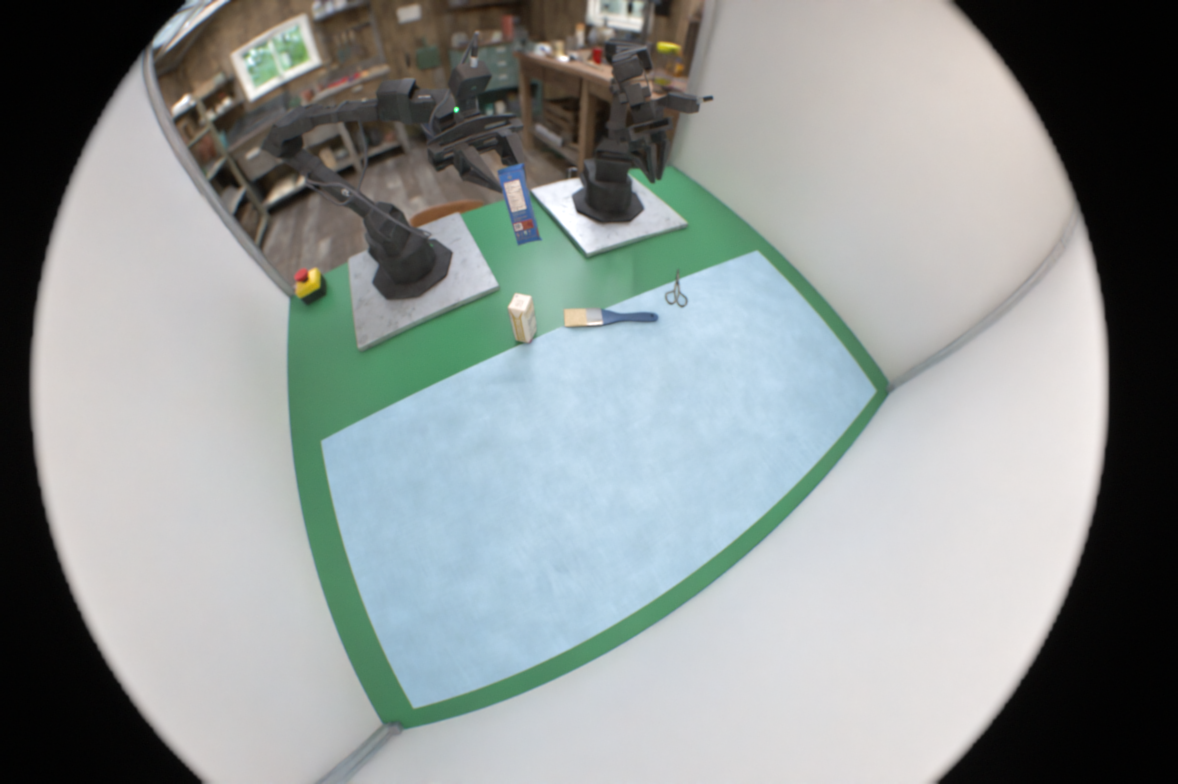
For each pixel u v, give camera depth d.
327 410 0.538
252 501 0.335
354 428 0.524
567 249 0.742
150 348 0.199
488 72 0.272
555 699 0.301
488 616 0.401
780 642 0.204
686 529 0.467
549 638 0.390
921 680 0.060
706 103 0.716
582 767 0.158
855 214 0.524
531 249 0.740
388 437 0.520
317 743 0.165
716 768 0.105
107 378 0.113
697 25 0.973
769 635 0.224
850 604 0.181
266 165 1.648
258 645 0.203
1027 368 0.131
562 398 0.565
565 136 2.029
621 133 0.416
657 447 0.529
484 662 0.367
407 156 2.419
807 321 0.675
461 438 0.526
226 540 0.250
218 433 0.312
